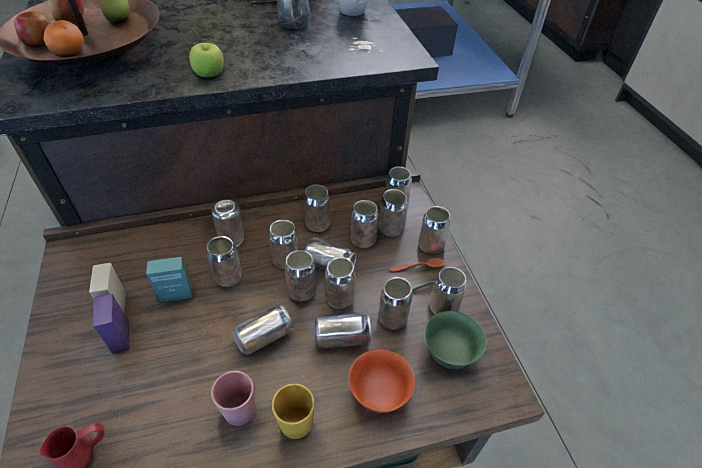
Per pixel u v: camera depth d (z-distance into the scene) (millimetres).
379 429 888
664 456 1390
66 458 777
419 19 2459
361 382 940
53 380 938
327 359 983
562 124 2538
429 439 878
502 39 3203
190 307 1062
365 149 1265
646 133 2501
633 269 1871
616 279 1836
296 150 1211
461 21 2844
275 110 1106
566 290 1796
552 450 1398
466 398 932
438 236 1122
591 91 2775
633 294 1789
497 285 1806
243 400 915
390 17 1287
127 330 1005
